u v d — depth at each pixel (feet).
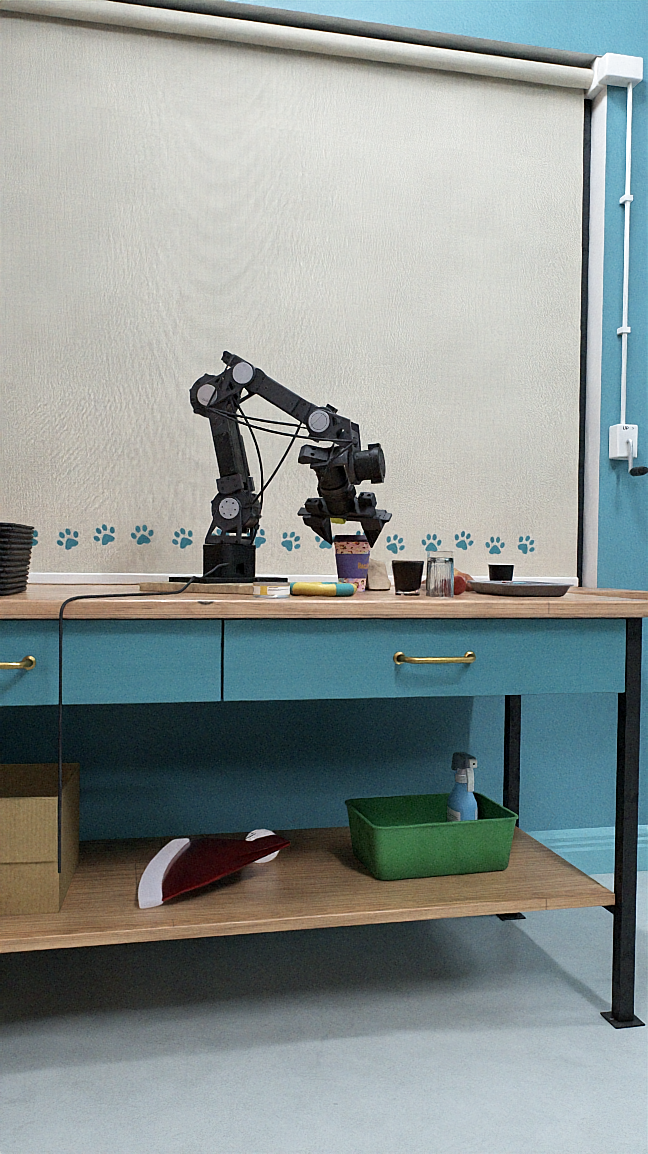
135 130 7.363
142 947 6.507
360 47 7.616
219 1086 4.816
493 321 8.069
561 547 8.247
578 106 8.207
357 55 7.666
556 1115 4.602
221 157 7.518
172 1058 5.078
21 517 7.224
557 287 8.194
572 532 8.267
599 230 8.152
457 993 5.880
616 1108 4.667
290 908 5.249
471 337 8.021
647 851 8.256
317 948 6.528
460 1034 5.373
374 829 5.664
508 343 8.098
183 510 7.499
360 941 6.656
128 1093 4.743
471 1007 5.698
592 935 6.816
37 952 6.404
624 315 8.048
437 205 7.935
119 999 5.743
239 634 4.938
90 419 7.326
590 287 8.301
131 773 7.303
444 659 5.053
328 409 5.723
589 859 8.131
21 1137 4.374
